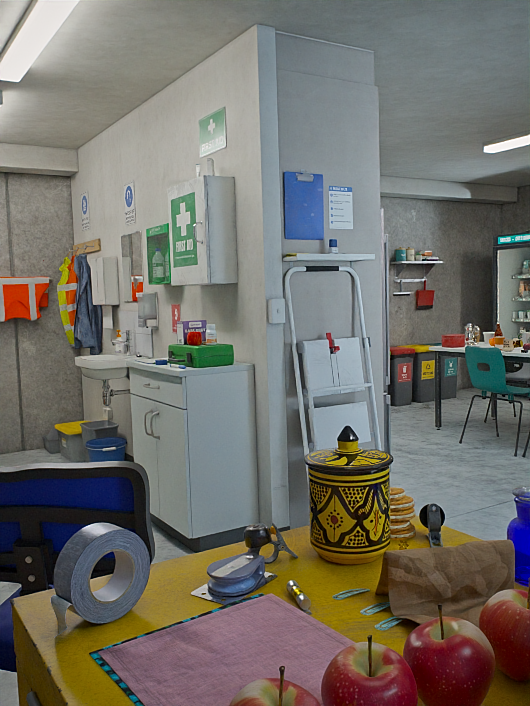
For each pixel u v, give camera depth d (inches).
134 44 128.93
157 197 164.58
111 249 195.82
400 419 256.62
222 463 128.11
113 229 193.13
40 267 221.96
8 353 218.30
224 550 37.36
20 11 112.74
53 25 111.19
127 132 178.40
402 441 219.07
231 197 131.56
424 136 213.82
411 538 38.28
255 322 128.93
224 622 28.92
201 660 25.95
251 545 34.78
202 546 127.00
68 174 221.73
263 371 127.72
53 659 26.54
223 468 128.29
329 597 31.19
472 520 142.38
